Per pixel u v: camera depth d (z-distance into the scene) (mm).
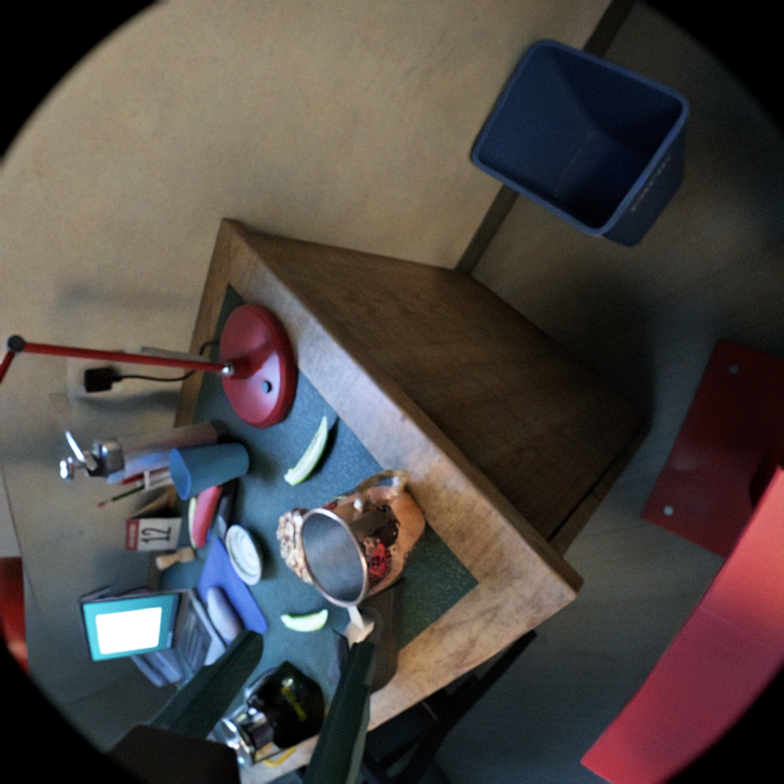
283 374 498
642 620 971
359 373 435
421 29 558
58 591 890
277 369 500
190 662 947
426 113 682
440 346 622
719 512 826
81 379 585
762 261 727
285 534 545
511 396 603
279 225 656
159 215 517
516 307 1084
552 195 968
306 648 591
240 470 598
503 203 1014
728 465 806
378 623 418
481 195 946
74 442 511
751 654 243
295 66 493
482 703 1342
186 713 137
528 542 340
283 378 500
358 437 450
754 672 241
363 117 613
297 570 539
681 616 908
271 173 583
